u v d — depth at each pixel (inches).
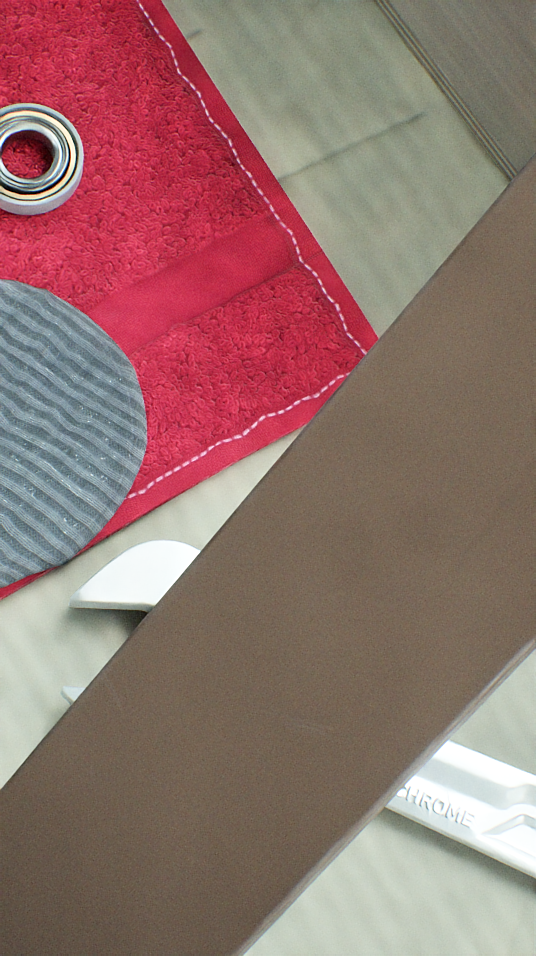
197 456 19.83
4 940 15.55
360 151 21.19
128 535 19.70
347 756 14.14
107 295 20.17
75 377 19.71
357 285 20.76
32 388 19.63
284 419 20.07
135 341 20.07
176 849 14.81
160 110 20.82
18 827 15.37
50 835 15.26
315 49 21.46
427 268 20.91
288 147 21.09
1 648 19.23
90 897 15.18
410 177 21.18
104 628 19.41
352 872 19.07
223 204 20.61
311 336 20.33
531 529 13.38
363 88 21.40
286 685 14.28
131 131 20.71
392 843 19.19
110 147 20.63
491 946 19.04
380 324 20.67
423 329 13.53
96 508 19.38
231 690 14.47
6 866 15.46
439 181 21.21
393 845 19.19
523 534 13.41
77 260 20.23
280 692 14.30
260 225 20.60
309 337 20.33
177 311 20.22
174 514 19.82
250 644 14.36
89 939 15.23
